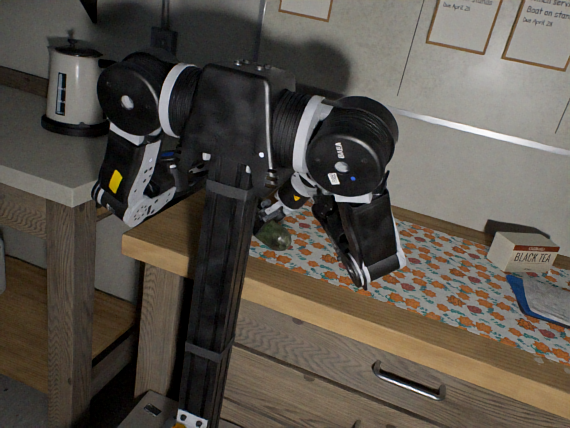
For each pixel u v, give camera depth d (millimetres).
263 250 996
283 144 616
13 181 1094
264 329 979
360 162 593
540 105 1180
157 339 1069
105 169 772
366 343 851
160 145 775
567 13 1087
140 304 1694
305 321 940
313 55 1316
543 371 802
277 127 612
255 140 619
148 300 1040
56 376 1336
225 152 637
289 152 623
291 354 977
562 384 780
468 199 1325
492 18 1136
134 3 1456
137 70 639
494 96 1206
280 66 1356
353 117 600
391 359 905
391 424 953
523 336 885
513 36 1134
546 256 1134
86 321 1301
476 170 1294
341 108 623
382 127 608
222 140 633
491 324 902
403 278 1000
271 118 607
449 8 1158
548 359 836
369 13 1237
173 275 995
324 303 861
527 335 891
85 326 1303
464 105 1234
